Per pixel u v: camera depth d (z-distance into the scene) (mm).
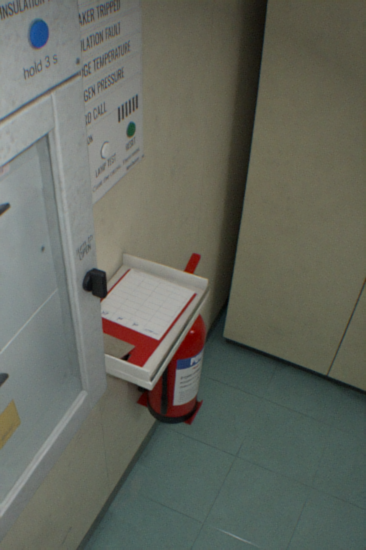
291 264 1698
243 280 1859
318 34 1098
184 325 983
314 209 1500
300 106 1276
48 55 409
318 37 1105
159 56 888
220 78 1214
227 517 1760
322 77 1182
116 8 613
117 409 1475
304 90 1235
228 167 1574
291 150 1393
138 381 936
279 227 1615
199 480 1852
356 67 1115
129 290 1064
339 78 1160
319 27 1083
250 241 1715
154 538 1728
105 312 1028
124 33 658
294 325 1891
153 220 1185
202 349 1356
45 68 414
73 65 446
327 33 1085
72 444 1262
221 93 1263
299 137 1349
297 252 1650
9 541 1134
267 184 1519
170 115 1040
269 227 1635
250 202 1600
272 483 1829
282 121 1338
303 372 2125
